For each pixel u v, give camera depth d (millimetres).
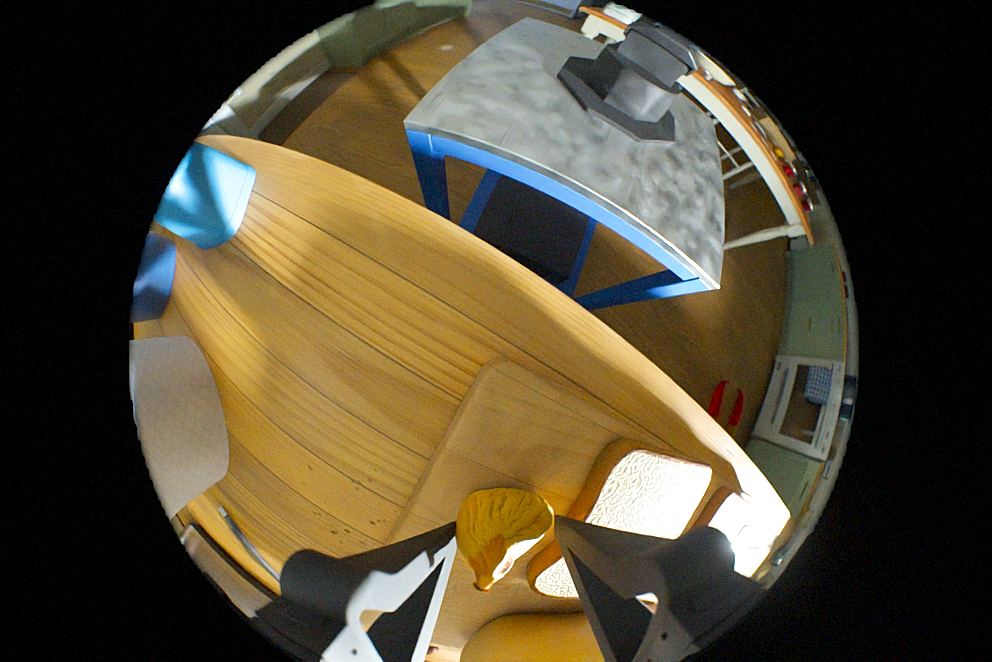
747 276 1247
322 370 117
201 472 75
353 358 119
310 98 786
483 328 126
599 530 66
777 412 1119
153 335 83
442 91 204
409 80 882
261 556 112
